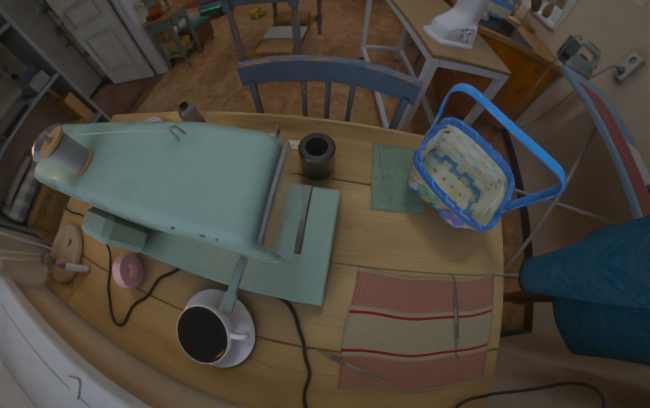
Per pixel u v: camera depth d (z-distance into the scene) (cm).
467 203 39.3
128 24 111.0
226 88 155.4
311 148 39.8
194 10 246.6
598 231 26.1
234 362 27.5
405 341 30.4
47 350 12.9
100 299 30.5
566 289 20.0
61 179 11.7
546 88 89.7
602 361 26.0
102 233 20.2
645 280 8.3
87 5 80.4
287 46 140.6
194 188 11.8
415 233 37.8
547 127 92.7
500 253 35.7
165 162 12.2
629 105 37.4
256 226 12.3
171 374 26.5
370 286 34.2
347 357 29.6
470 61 57.2
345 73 41.4
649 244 8.8
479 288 33.2
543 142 96.9
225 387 26.7
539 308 80.3
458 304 32.4
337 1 230.2
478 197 37.5
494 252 35.8
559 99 80.1
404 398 26.1
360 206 39.8
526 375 35.2
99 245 35.3
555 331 63.9
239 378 27.6
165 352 28.1
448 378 26.9
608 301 12.9
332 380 28.0
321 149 40.5
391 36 189.6
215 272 29.1
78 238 34.1
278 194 13.7
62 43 108.1
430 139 33.7
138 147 12.7
